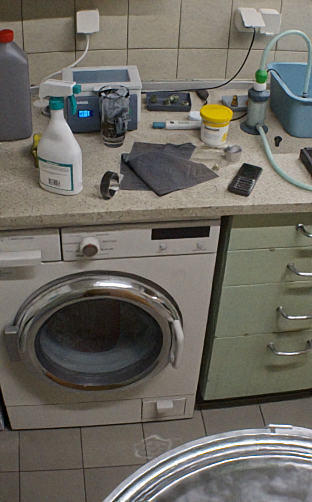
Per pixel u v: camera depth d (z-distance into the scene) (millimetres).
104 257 1443
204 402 2004
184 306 1593
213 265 1511
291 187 1430
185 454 861
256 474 830
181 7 1644
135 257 1462
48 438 1877
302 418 1967
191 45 1727
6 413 1940
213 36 1715
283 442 880
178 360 1592
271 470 835
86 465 1809
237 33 1716
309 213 1446
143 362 1683
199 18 1672
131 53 1722
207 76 1802
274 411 1989
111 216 1339
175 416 1928
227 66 1786
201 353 1729
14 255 1385
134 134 1590
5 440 1859
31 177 1420
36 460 1811
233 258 1510
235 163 1499
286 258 1534
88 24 1567
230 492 807
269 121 1682
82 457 1833
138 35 1686
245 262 1524
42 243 1391
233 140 1587
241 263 1524
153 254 1456
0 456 1811
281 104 1637
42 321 1500
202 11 1659
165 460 847
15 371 1681
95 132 1592
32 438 1873
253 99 1562
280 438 885
